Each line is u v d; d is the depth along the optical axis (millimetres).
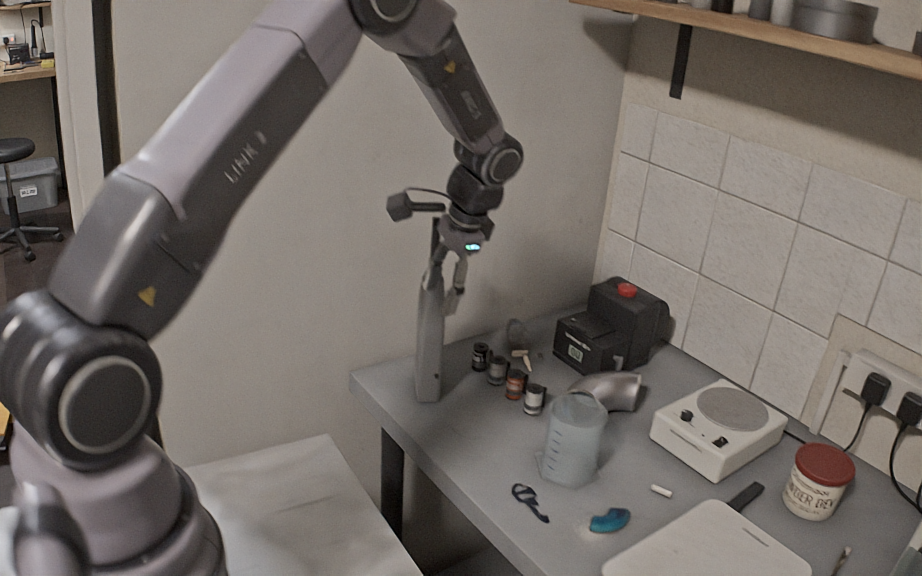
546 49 1107
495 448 966
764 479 934
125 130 779
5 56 3659
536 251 1281
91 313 389
